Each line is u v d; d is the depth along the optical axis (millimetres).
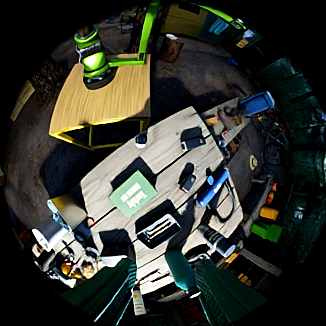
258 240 2172
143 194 249
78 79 250
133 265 54
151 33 375
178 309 434
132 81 350
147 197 253
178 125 302
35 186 548
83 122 301
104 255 189
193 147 281
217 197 359
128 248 244
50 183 676
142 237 274
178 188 309
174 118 298
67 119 269
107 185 248
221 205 369
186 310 413
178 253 281
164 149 292
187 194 319
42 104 462
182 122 306
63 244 179
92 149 786
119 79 330
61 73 414
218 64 1434
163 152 291
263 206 1111
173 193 304
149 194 254
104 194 245
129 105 358
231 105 835
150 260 288
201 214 340
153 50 668
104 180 245
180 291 623
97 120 322
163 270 306
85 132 826
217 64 1417
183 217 318
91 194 233
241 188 1538
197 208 333
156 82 1027
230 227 405
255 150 1706
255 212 1053
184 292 646
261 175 1779
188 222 325
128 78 343
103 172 244
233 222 409
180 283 162
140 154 273
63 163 748
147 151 278
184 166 312
